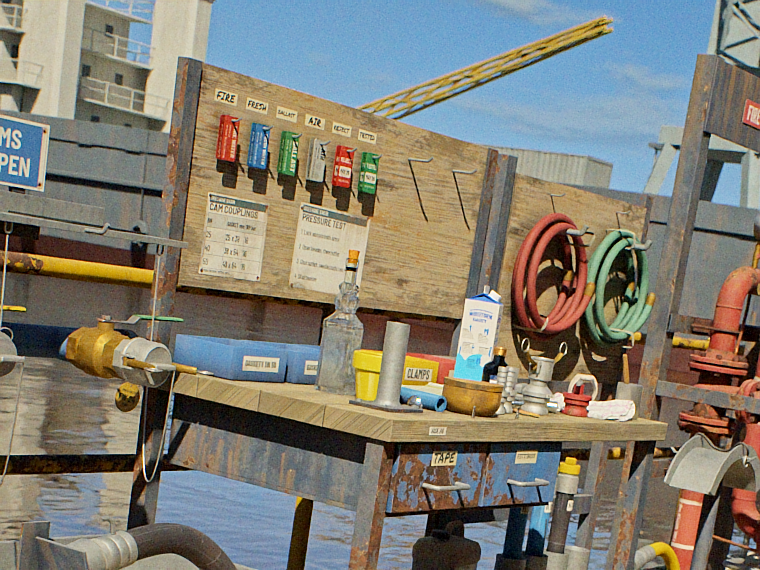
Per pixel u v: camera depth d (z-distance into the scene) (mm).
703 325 5434
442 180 4048
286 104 3487
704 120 5191
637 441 4026
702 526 4683
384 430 3008
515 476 3467
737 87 5318
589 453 5467
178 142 3231
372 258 3875
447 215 4102
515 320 4502
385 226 3889
